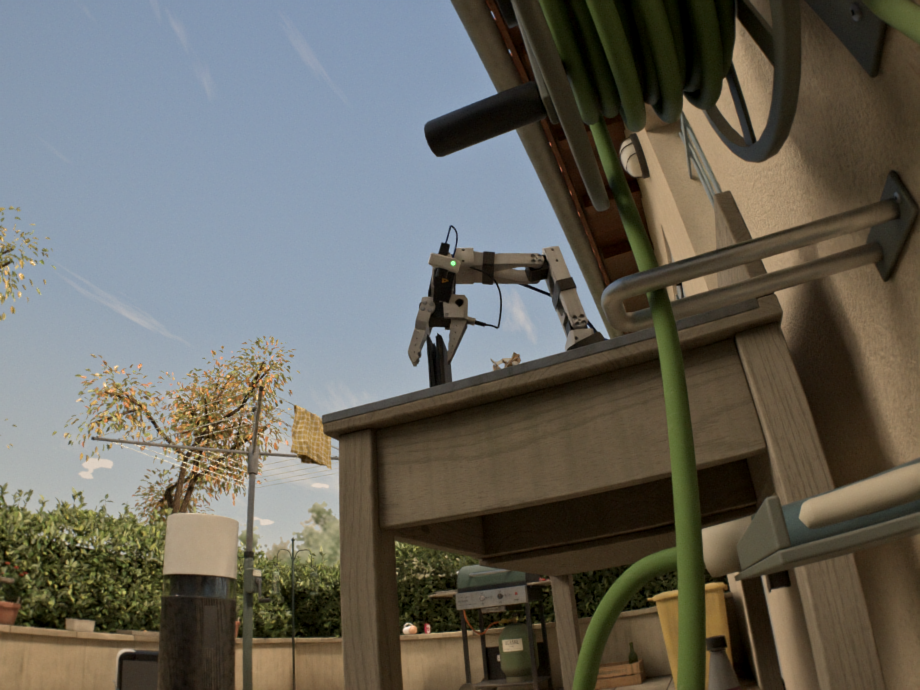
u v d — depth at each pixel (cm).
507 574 412.7
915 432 36.0
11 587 286.0
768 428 44.0
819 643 35.2
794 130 45.8
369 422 60.3
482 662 437.0
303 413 297.6
